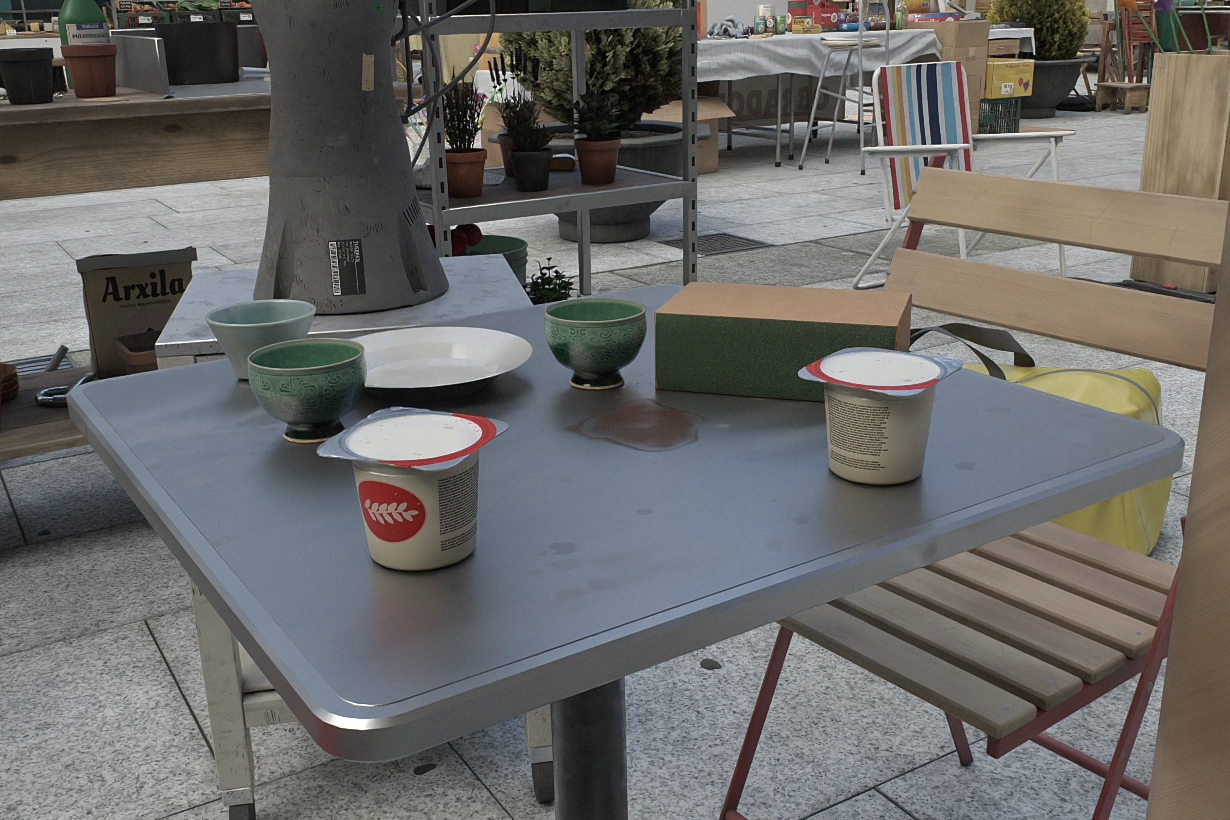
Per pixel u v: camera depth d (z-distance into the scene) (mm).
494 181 2909
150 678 1958
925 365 755
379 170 1447
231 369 1008
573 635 576
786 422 854
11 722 1845
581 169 2863
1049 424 838
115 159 2150
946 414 863
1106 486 760
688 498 729
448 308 1465
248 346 948
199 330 1392
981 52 8203
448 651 564
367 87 1397
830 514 702
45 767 1734
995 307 1248
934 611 1195
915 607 1181
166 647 2050
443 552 641
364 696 529
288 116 1405
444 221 2542
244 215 6238
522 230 5659
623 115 5213
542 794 1603
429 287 1503
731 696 1870
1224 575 439
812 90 8731
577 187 2814
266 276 1480
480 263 1710
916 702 1843
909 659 1090
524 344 984
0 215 6412
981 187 1287
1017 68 8354
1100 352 3577
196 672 1971
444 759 1730
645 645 580
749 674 1929
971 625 1161
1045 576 1243
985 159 7647
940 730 1772
